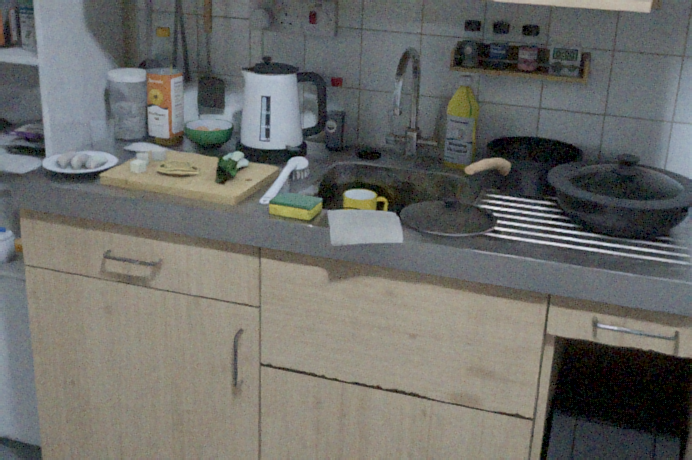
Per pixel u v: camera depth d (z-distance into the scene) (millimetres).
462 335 1883
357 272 1913
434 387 1944
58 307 2200
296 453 2116
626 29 2134
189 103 2560
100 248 2104
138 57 2563
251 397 2105
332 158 2334
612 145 2230
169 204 1982
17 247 2602
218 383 2122
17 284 2460
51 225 2127
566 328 1806
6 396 2608
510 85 2261
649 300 1714
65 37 2295
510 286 1793
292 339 2018
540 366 1873
